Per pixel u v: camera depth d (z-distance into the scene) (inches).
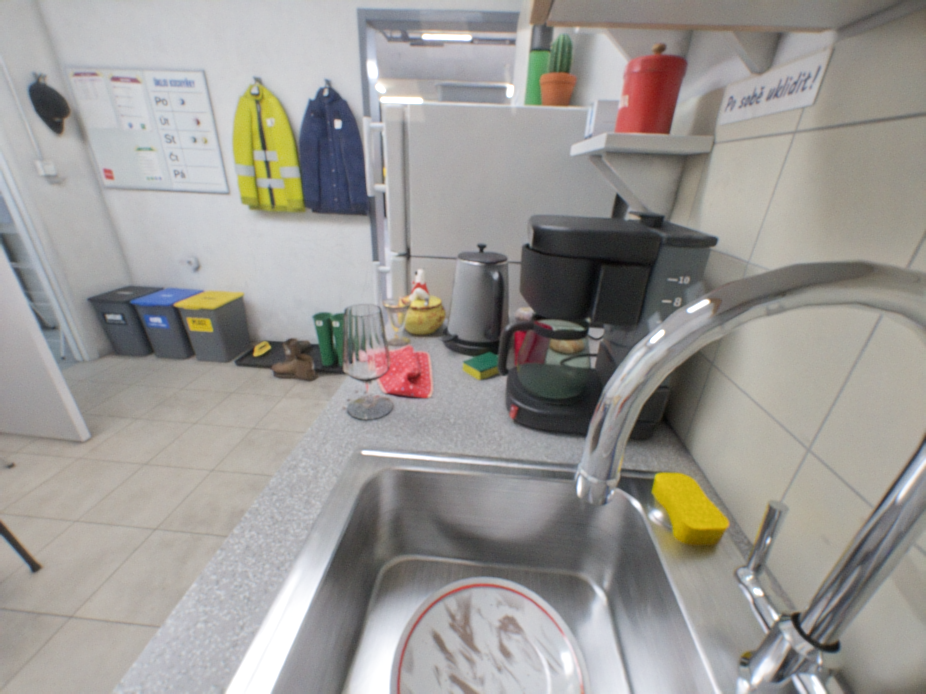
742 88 21.56
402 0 83.04
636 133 24.32
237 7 85.85
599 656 19.76
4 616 47.08
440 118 37.05
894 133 13.10
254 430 81.76
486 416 27.05
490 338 33.92
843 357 14.37
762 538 13.72
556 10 14.94
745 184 20.80
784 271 7.16
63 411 72.92
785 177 17.93
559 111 36.04
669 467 23.02
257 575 15.95
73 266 99.94
